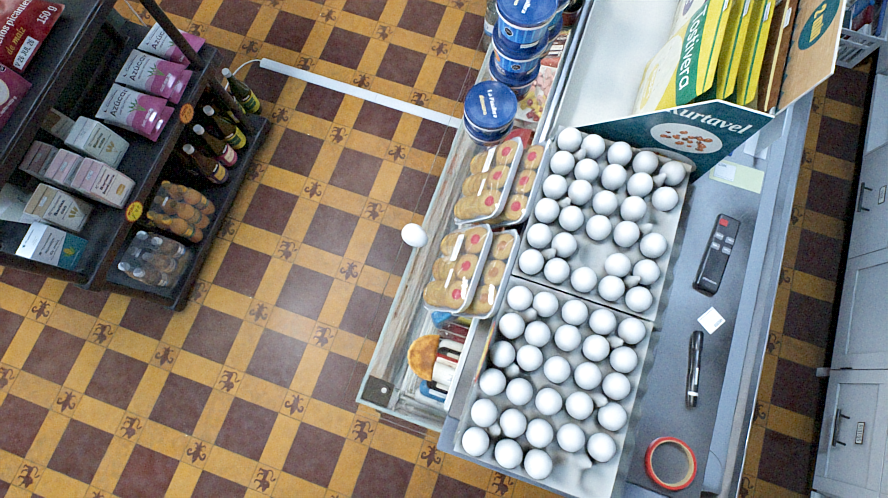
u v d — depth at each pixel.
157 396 1.983
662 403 0.864
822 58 0.642
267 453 1.927
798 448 1.924
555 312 0.806
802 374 1.993
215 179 2.040
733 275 0.920
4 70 1.122
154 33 1.711
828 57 0.630
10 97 1.150
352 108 2.300
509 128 0.976
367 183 2.207
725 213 0.950
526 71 0.934
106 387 1.992
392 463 1.917
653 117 0.805
